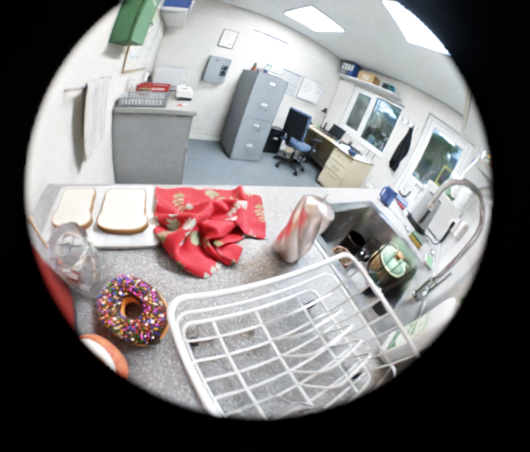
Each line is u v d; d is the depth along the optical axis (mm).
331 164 2673
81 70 258
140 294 156
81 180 466
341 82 3058
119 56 537
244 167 2574
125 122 848
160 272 234
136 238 251
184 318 189
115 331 100
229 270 286
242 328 205
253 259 322
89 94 318
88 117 361
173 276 238
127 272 204
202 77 2221
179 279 239
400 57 1203
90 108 358
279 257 344
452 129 1304
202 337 173
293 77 2733
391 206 819
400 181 2274
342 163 2490
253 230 379
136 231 253
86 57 248
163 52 1692
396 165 2148
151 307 148
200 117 2638
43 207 167
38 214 148
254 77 2051
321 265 195
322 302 251
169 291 215
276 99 2295
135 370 86
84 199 234
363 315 256
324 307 244
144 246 249
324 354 181
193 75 2142
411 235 590
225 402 90
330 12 1087
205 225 305
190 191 413
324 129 3274
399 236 576
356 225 741
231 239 334
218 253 290
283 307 253
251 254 330
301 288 295
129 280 162
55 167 258
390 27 768
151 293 166
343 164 2475
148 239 261
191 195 402
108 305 120
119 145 913
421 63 963
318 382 132
